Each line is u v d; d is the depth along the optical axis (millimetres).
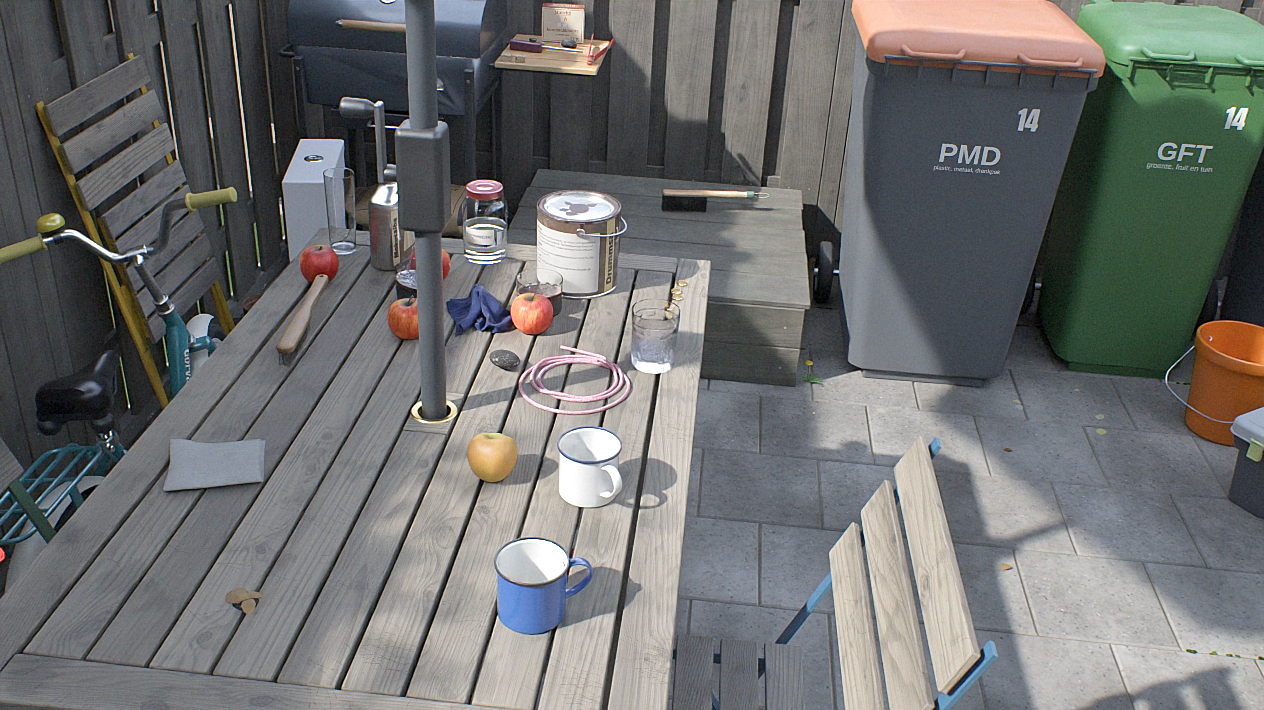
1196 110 3117
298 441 1713
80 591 1410
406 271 2138
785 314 3284
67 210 2604
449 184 1636
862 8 3276
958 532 2821
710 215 3803
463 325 2023
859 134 3319
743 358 3363
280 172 3859
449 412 1823
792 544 2750
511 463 1623
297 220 2839
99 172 2595
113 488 1592
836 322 3768
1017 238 3179
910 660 1344
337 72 3416
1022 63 2930
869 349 3388
